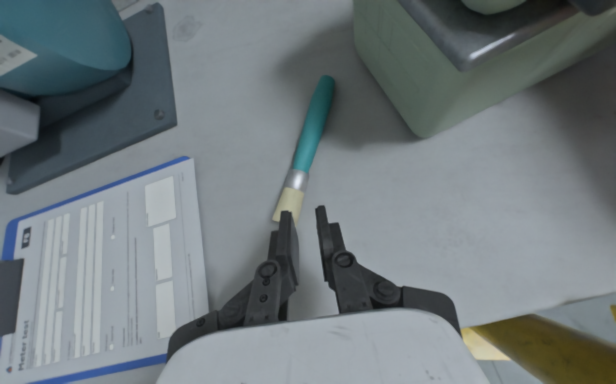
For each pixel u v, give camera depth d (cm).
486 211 19.0
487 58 10.9
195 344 7.2
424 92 16.1
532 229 18.0
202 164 27.0
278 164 24.6
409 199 20.7
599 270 16.5
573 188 18.0
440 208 19.9
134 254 25.6
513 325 44.3
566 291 16.6
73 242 28.1
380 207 21.1
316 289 20.7
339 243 11.8
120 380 22.9
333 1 28.3
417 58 14.9
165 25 34.5
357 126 23.6
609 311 81.7
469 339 88.0
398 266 19.6
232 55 30.1
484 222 18.9
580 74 19.9
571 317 83.6
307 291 20.8
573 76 20.0
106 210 28.1
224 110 28.2
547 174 18.7
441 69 13.5
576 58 17.8
